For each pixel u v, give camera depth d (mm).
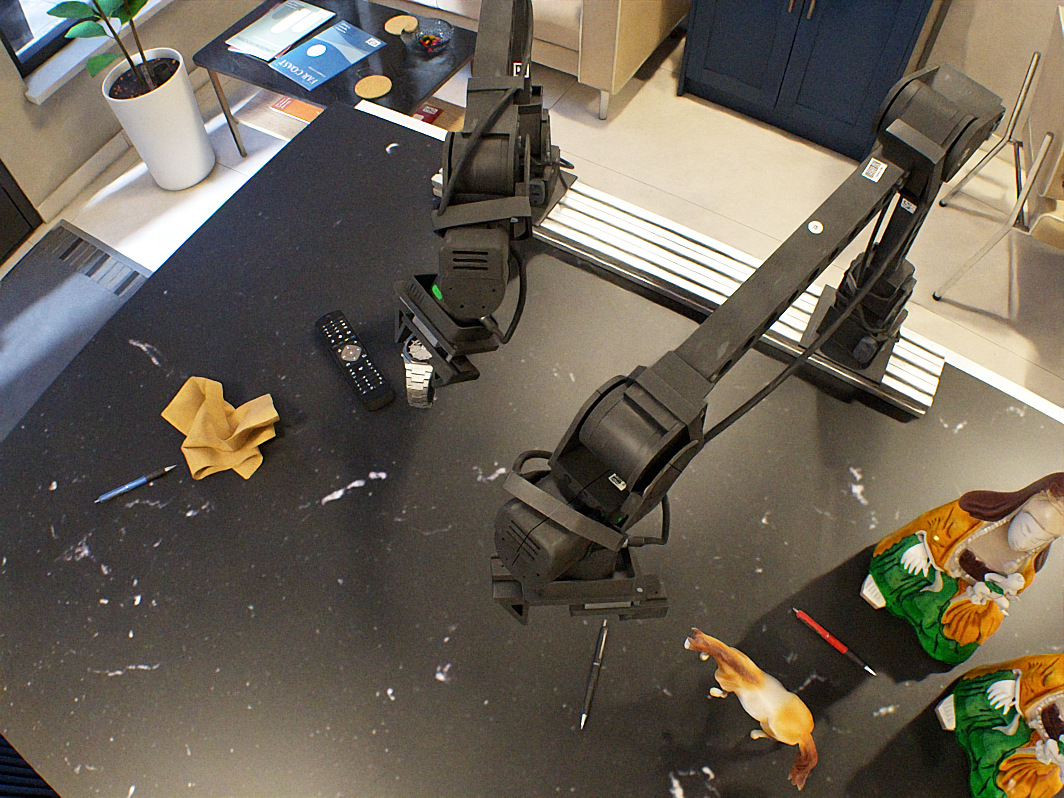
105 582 962
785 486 1035
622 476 520
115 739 855
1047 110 1603
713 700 891
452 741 869
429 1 2331
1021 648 905
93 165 2348
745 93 2361
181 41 2437
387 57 1981
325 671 910
